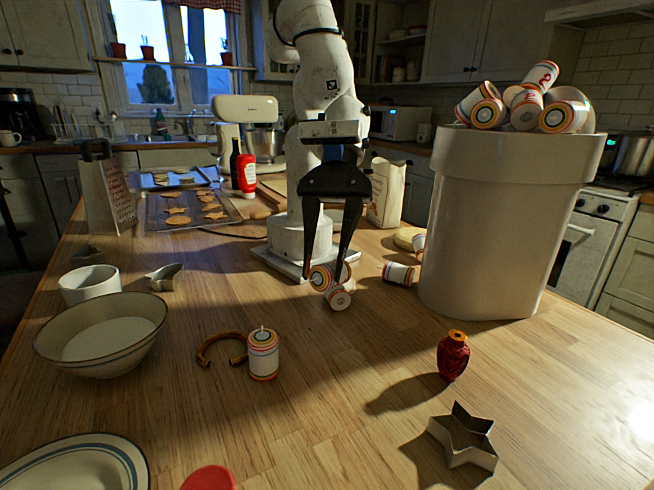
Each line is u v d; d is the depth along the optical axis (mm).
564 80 2106
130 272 687
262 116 1547
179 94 3030
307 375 445
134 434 361
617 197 1465
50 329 428
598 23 1848
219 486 220
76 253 710
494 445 361
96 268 614
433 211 554
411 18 3217
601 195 1515
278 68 2961
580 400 420
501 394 425
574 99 465
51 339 422
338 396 415
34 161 2207
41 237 2387
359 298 621
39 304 575
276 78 2984
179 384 425
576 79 2112
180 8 2826
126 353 392
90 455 325
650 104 1828
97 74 2650
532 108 444
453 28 2476
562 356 493
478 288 539
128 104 2904
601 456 353
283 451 348
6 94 2213
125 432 363
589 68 2043
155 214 1021
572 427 384
